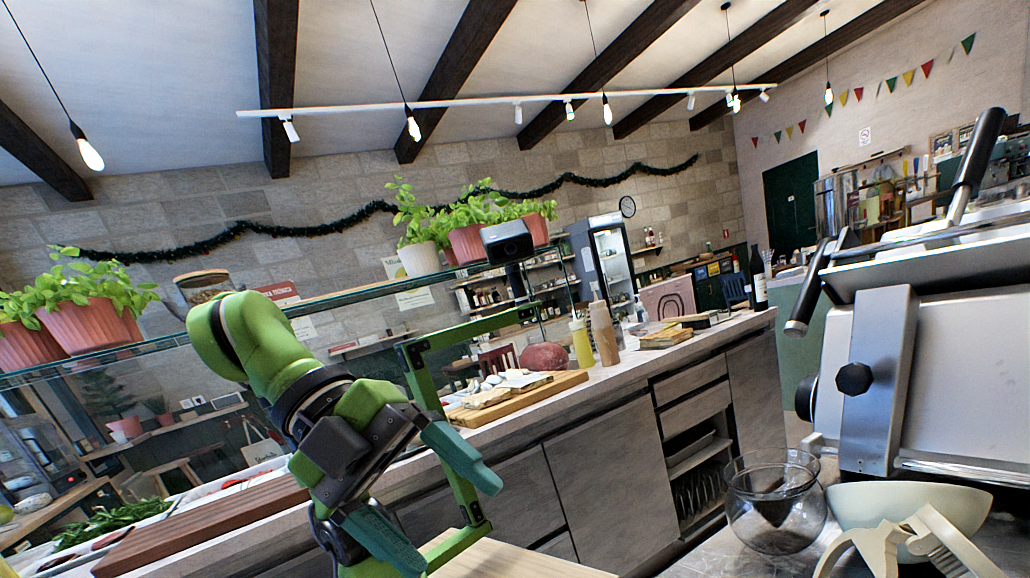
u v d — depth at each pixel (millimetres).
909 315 512
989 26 5065
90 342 1195
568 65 4318
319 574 1172
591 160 6406
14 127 2726
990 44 5112
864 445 563
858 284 589
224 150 4063
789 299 2918
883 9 4912
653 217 7160
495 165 5696
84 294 1210
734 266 8146
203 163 4187
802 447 642
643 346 1906
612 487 1665
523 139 5677
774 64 5869
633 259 7090
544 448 1479
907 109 5892
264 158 4381
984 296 484
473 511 897
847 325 601
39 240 3772
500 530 1441
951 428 519
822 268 630
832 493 486
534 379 1529
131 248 4072
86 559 1168
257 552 1092
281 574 1125
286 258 4697
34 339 1235
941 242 526
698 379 1816
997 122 536
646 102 5881
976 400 498
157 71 2861
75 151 3447
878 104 6104
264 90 3195
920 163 6007
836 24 5162
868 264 551
